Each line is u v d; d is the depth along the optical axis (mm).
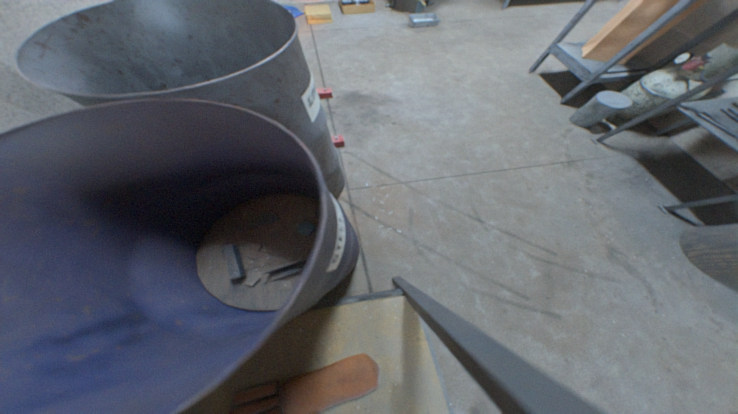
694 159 1112
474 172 1064
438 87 1389
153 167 358
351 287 804
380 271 832
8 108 329
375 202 979
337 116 1252
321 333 476
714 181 1046
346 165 1080
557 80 1433
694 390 666
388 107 1293
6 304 236
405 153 1120
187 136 323
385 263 847
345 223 408
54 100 385
